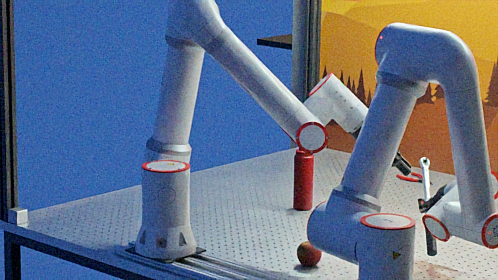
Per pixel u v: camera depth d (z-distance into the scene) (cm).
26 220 362.1
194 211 375.5
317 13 445.8
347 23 439.9
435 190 402.2
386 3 428.1
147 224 326.7
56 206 378.2
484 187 293.9
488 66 406.2
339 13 441.5
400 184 408.5
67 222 363.0
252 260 333.2
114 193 392.8
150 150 337.3
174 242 325.3
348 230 287.1
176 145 336.5
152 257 325.5
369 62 436.2
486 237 296.2
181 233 327.1
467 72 284.7
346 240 286.8
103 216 369.2
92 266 342.6
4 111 355.9
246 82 321.7
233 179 411.0
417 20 421.1
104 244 344.2
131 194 392.0
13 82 356.5
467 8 408.1
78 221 364.1
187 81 333.4
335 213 291.9
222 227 360.7
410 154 430.7
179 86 333.3
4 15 350.9
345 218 289.9
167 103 334.7
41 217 367.3
